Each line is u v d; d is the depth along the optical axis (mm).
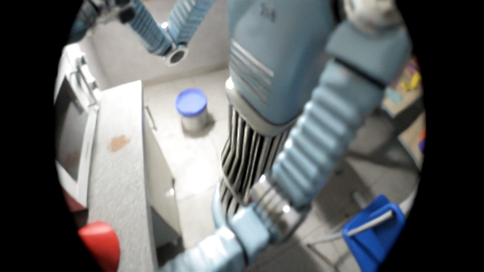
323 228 1219
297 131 239
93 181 461
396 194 1384
